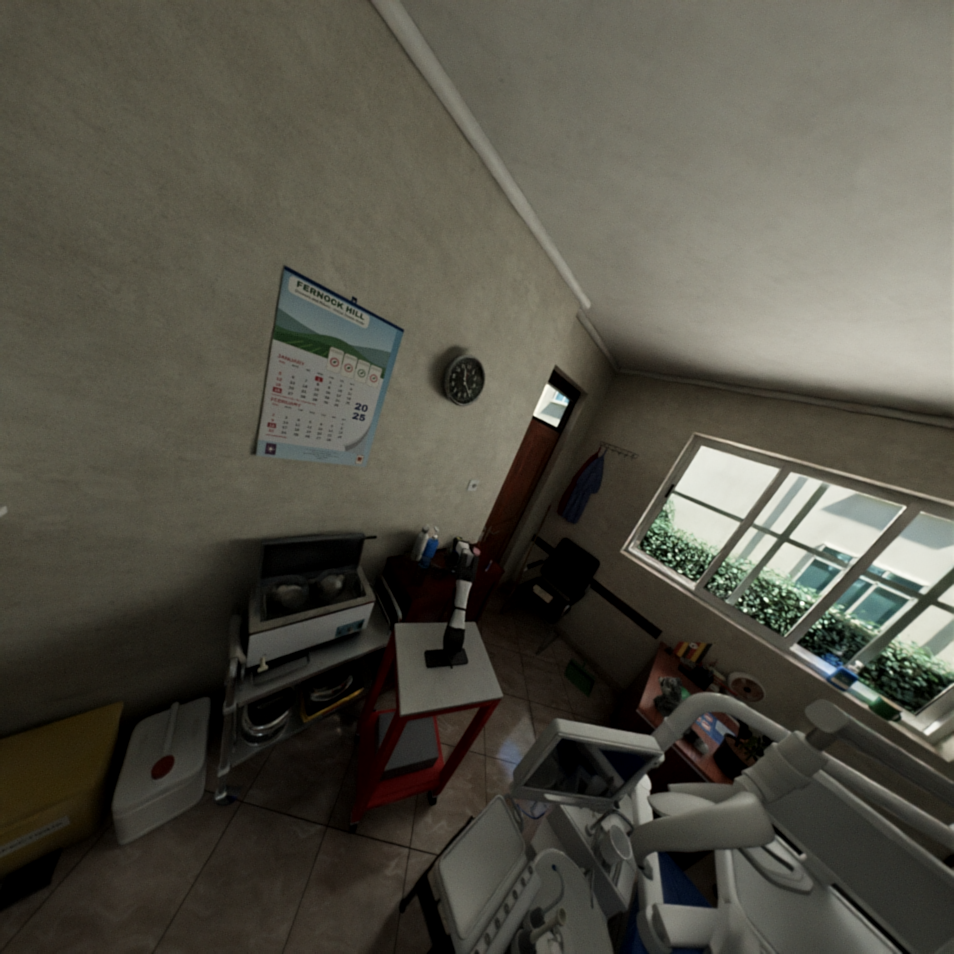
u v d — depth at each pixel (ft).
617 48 1.775
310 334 2.696
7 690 2.373
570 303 4.996
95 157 1.548
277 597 3.273
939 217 1.907
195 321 2.146
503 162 2.985
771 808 2.423
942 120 1.495
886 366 3.549
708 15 1.494
